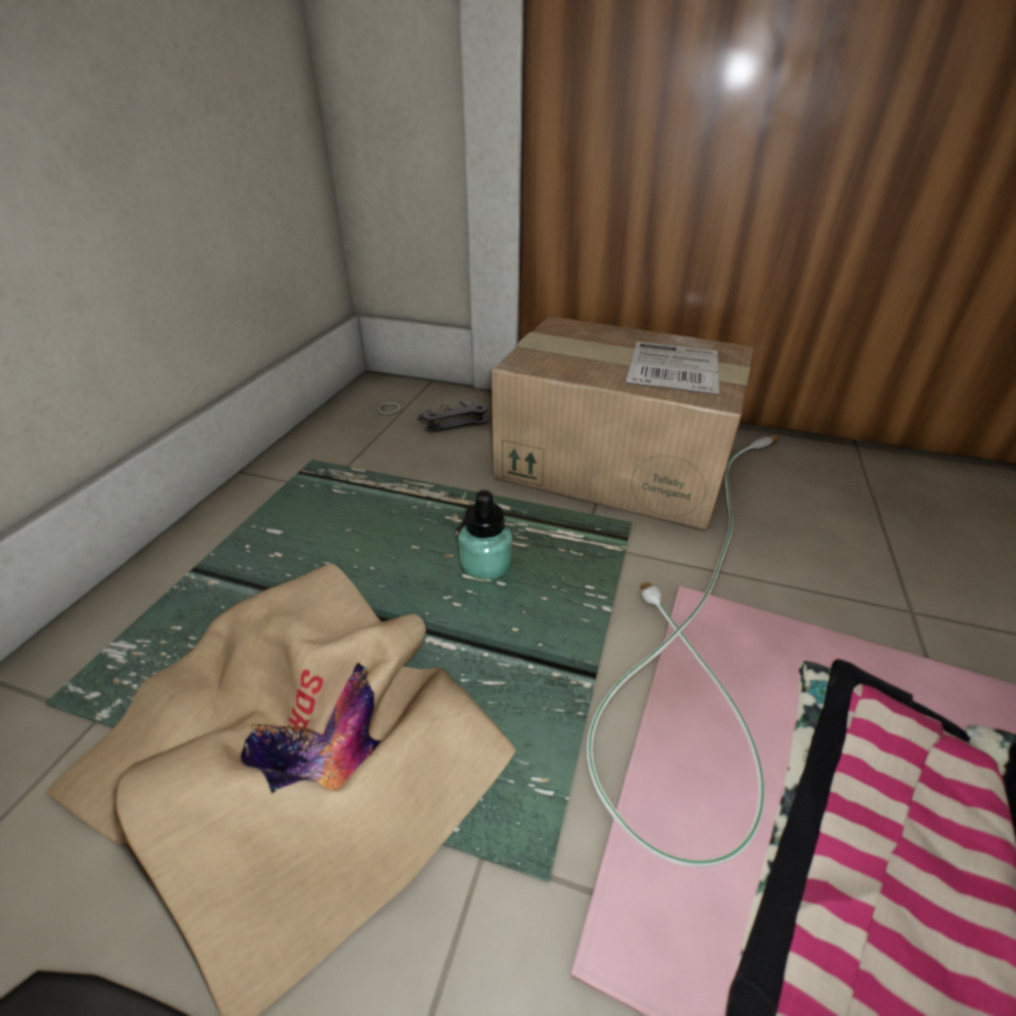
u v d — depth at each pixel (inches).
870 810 13.27
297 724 15.50
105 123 17.96
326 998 11.39
